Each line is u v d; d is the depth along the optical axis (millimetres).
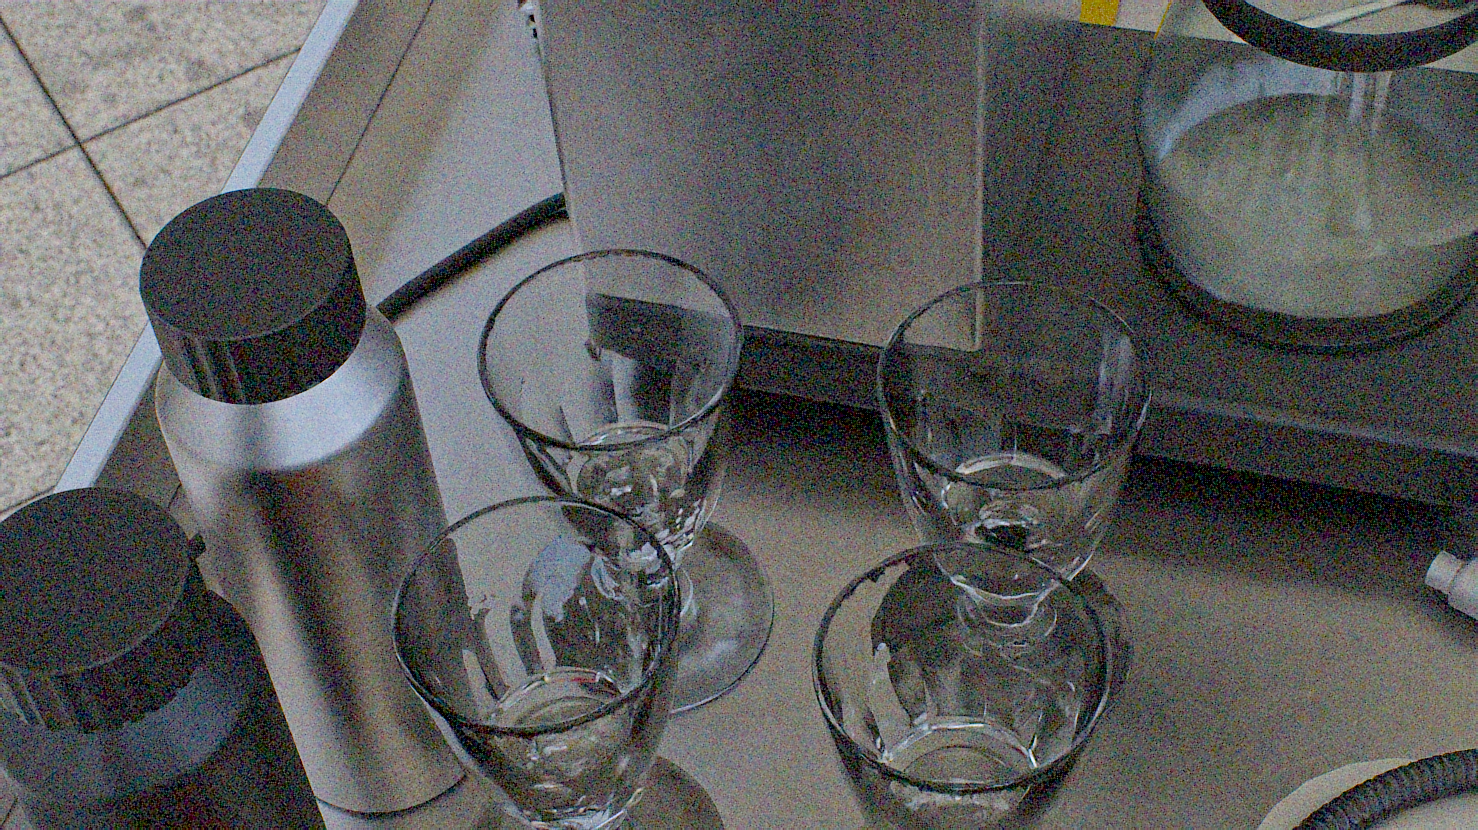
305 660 851
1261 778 911
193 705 704
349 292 762
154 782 701
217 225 768
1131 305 992
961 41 850
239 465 773
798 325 985
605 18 887
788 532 997
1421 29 863
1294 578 967
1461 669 935
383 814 926
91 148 2493
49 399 2282
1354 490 992
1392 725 922
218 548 819
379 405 784
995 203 934
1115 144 1050
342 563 812
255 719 722
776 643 963
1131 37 1091
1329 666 940
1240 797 907
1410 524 979
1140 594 967
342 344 764
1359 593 960
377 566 822
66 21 2618
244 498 783
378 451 789
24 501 2216
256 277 753
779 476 1016
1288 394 958
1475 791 889
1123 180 1036
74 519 698
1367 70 875
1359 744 918
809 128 901
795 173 921
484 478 1025
